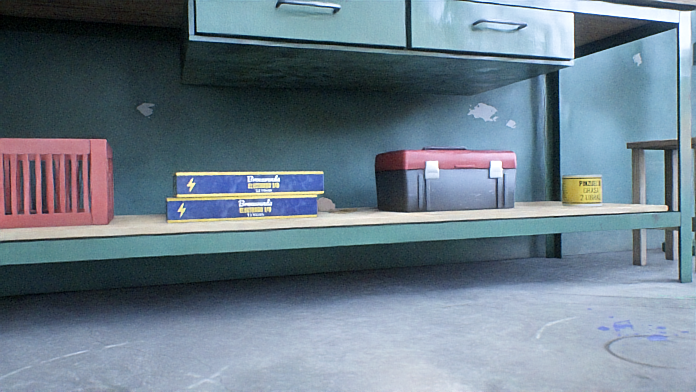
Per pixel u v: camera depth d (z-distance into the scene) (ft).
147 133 5.811
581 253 7.728
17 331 4.052
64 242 3.621
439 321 4.125
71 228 3.830
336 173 6.511
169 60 5.877
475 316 4.258
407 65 4.911
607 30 6.168
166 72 5.868
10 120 5.392
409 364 3.164
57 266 5.541
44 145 3.995
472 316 4.259
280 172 4.500
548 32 4.881
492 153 5.407
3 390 2.868
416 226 4.471
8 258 3.515
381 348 3.478
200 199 4.271
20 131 5.422
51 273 5.524
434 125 6.936
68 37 5.554
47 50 5.493
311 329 3.962
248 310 4.598
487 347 3.460
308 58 4.568
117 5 5.026
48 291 5.517
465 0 5.058
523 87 7.373
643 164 6.581
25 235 3.659
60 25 5.399
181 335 3.864
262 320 4.251
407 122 6.811
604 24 5.926
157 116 5.842
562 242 7.611
